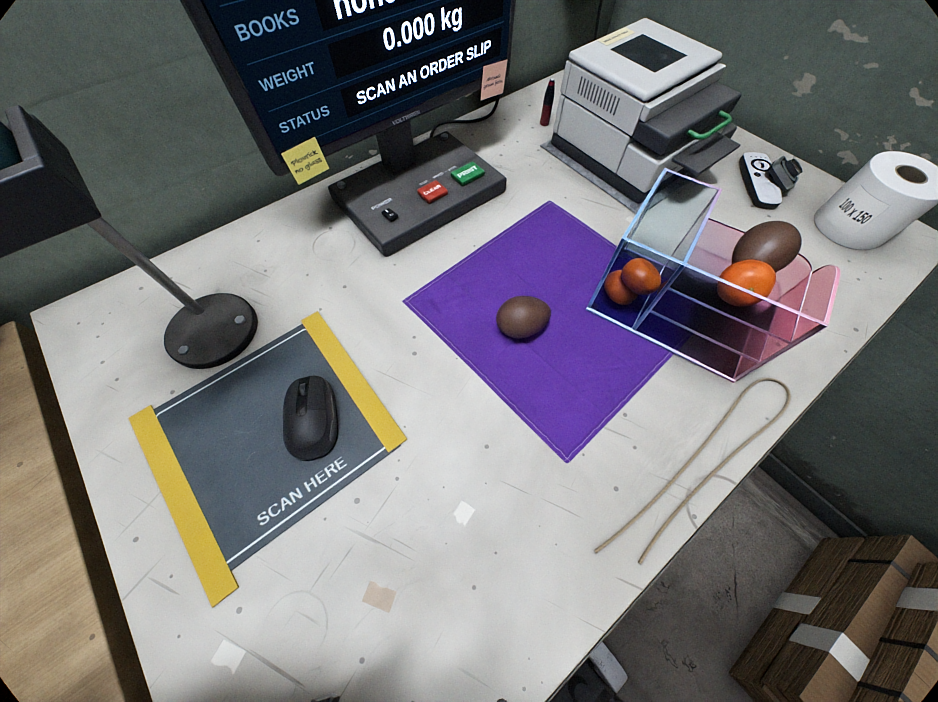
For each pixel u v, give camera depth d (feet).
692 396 1.672
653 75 1.902
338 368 1.723
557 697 2.909
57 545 1.393
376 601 1.313
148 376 1.710
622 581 1.343
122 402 1.652
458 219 2.176
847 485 3.673
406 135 2.070
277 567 1.360
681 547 1.401
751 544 4.022
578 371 1.725
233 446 1.556
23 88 1.407
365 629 1.276
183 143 1.827
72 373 1.716
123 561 1.369
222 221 2.202
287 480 1.494
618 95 1.936
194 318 1.789
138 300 1.906
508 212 2.204
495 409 1.642
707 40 2.586
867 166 1.908
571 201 2.250
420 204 2.085
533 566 1.364
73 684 1.208
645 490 1.487
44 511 1.447
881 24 1.971
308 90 1.515
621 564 1.367
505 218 2.181
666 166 2.056
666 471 1.521
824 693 2.795
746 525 4.108
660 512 1.449
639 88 1.850
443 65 1.797
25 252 1.752
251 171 2.107
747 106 2.615
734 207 2.232
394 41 1.586
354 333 1.818
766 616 3.730
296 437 1.460
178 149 1.832
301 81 1.478
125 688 1.221
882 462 3.280
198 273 1.988
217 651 1.248
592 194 2.280
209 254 2.050
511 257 2.040
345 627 1.278
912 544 3.256
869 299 1.921
